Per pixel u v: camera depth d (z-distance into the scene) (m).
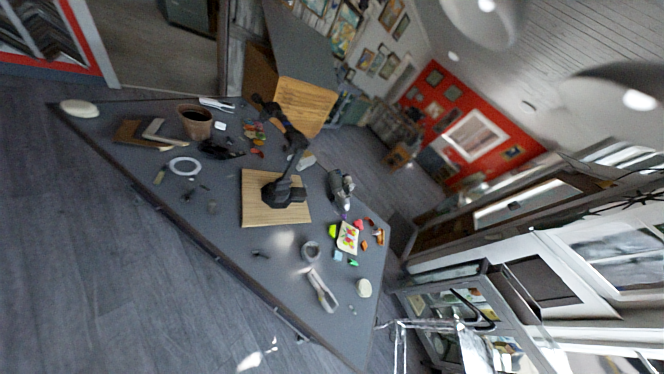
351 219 1.244
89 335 0.863
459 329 1.089
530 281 1.254
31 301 0.834
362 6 1.595
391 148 5.342
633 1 0.966
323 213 1.131
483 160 5.461
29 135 1.190
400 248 2.678
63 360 0.790
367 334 0.807
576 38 1.414
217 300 1.200
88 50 1.475
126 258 1.089
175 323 1.037
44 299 0.855
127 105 0.856
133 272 1.070
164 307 1.052
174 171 0.781
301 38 2.068
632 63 0.344
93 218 1.117
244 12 1.868
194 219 0.713
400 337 1.668
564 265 1.306
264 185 0.993
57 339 0.812
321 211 1.132
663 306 1.120
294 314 0.699
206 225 0.724
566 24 1.374
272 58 2.297
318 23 2.439
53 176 1.133
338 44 2.902
